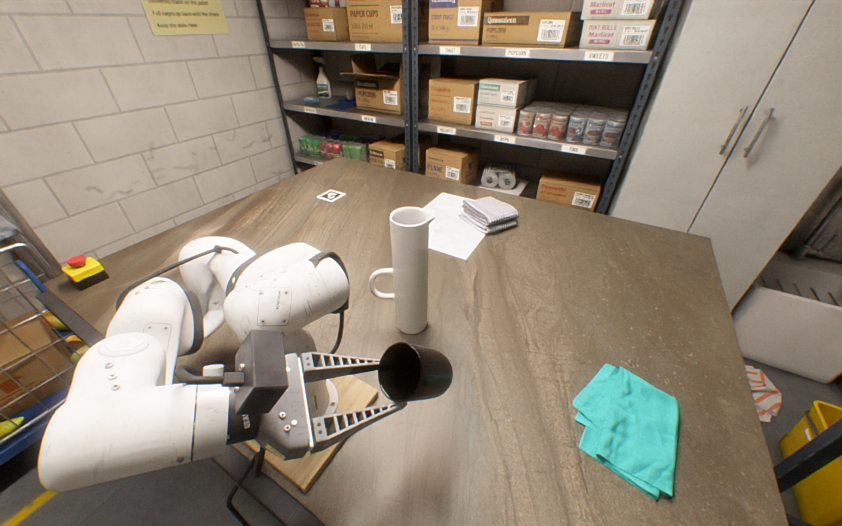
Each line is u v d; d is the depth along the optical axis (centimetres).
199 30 182.5
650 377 71.0
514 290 94.1
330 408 62.4
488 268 102.6
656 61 124.8
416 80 176.0
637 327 82.7
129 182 175.3
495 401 66.5
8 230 98.2
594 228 122.5
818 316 139.4
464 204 126.6
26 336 122.0
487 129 175.4
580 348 77.3
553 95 187.6
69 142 151.5
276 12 217.5
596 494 53.4
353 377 69.0
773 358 156.6
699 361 74.4
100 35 150.3
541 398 67.0
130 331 45.9
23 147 140.1
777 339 151.6
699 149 128.1
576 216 130.1
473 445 59.6
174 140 187.8
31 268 149.4
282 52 229.2
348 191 149.6
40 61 137.4
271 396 30.6
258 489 54.2
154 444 29.4
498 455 58.2
